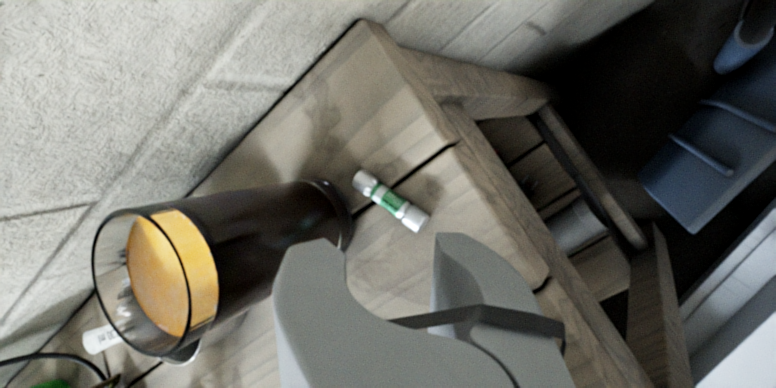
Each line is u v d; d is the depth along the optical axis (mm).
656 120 927
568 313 282
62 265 394
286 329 139
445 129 302
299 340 134
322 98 327
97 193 321
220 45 256
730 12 848
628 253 987
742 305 781
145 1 199
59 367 549
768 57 659
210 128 333
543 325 139
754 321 713
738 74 732
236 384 412
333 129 326
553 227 750
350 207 330
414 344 134
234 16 241
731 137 635
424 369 125
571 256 831
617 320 1016
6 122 214
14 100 205
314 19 286
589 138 988
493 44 546
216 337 365
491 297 153
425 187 302
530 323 139
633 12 878
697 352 813
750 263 767
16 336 487
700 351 806
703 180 640
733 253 785
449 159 291
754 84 646
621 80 945
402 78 298
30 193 275
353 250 334
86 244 385
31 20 176
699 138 685
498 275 166
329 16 293
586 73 972
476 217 289
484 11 437
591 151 990
